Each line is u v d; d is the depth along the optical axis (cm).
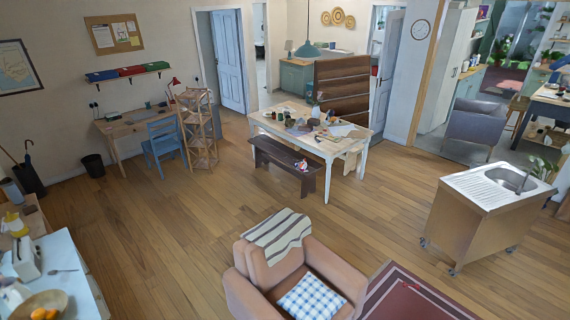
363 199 375.5
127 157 473.0
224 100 656.3
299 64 656.0
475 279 273.1
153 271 287.2
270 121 403.8
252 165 449.7
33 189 378.5
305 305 199.1
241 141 518.2
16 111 360.4
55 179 415.8
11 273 189.7
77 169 430.5
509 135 520.1
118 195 391.4
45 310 158.9
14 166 369.5
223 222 343.9
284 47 683.6
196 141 429.5
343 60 466.1
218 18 557.4
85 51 383.9
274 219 224.2
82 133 417.9
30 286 181.3
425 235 321.0
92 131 425.6
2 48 330.8
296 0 639.5
